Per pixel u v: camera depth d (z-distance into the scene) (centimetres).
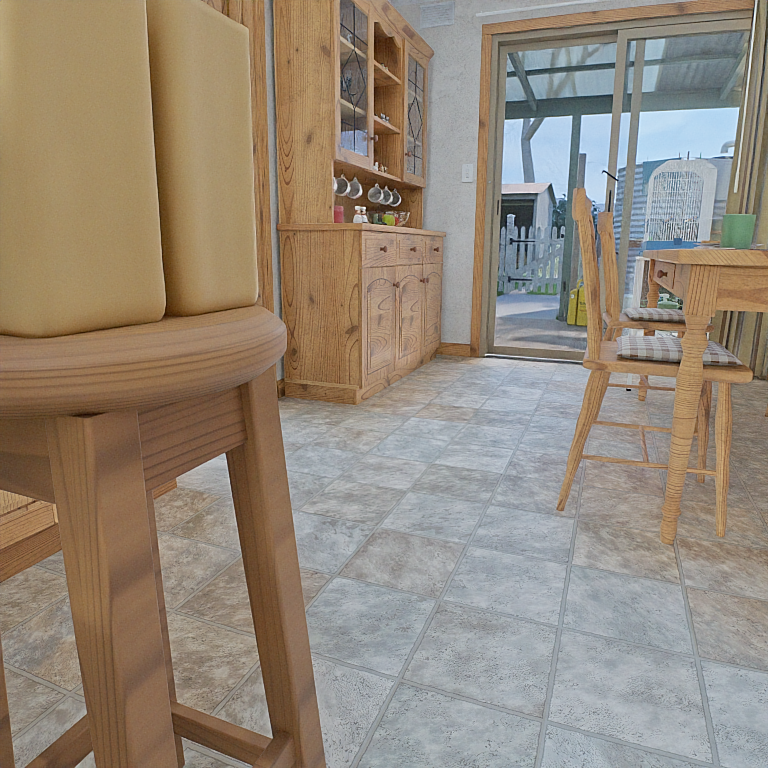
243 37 48.9
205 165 46.1
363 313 263.8
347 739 86.0
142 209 40.1
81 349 34.6
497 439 225.7
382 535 149.3
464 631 111.4
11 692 93.3
